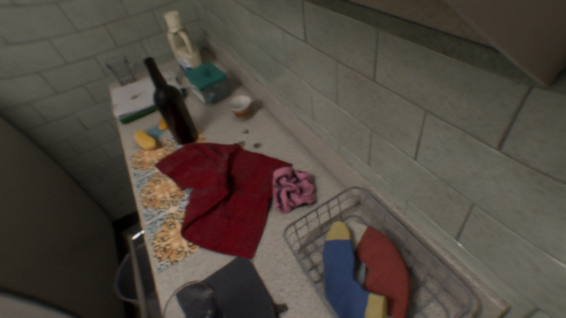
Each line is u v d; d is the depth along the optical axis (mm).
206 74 1093
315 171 808
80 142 1471
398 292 520
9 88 1242
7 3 1129
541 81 266
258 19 794
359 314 499
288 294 592
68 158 1483
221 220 725
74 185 1503
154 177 885
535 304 420
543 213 343
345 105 598
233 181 817
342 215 699
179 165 871
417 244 536
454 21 331
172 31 1200
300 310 568
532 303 425
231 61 1183
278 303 583
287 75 789
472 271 489
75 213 1371
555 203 328
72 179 1515
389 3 397
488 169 373
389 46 425
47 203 1205
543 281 390
